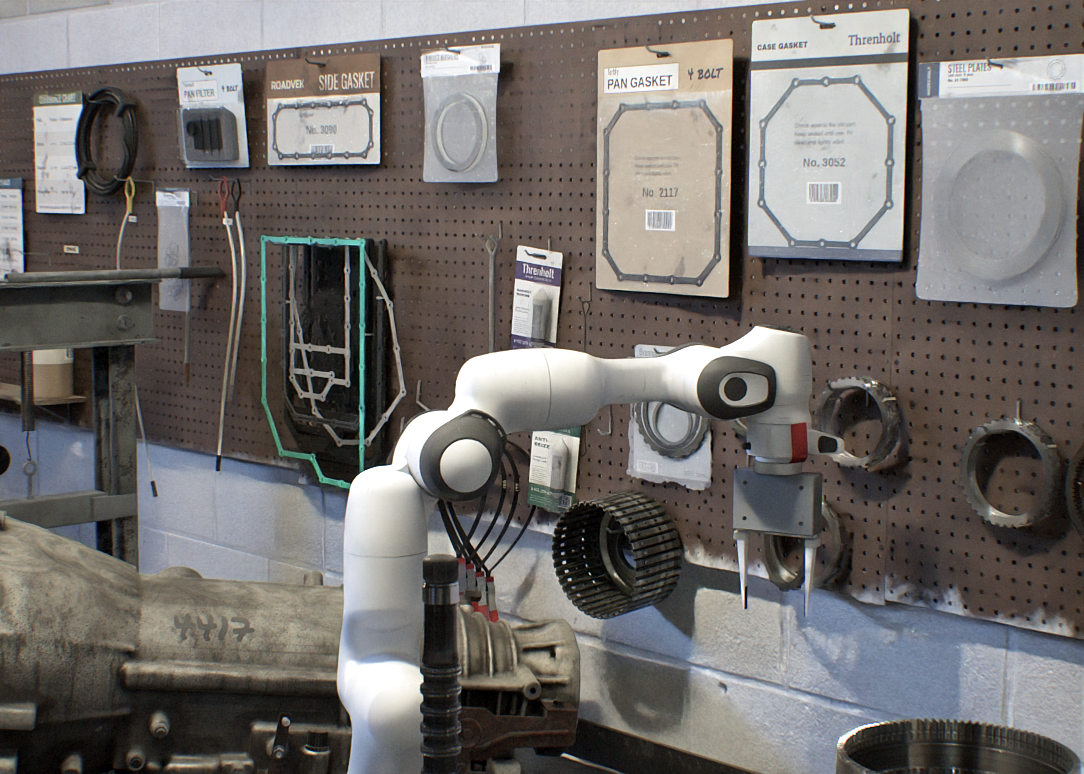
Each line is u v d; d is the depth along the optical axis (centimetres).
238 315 386.0
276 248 374.1
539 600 327.4
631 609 293.7
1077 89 235.2
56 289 365.1
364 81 345.9
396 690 225.1
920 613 267.0
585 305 309.2
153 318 411.0
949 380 256.8
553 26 310.0
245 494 394.3
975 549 255.6
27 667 262.2
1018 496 249.9
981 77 245.5
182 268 382.7
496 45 315.8
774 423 244.3
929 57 255.4
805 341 245.1
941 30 253.6
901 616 269.5
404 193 342.5
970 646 261.1
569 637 299.1
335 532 371.3
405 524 229.9
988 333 251.6
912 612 268.1
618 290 303.2
